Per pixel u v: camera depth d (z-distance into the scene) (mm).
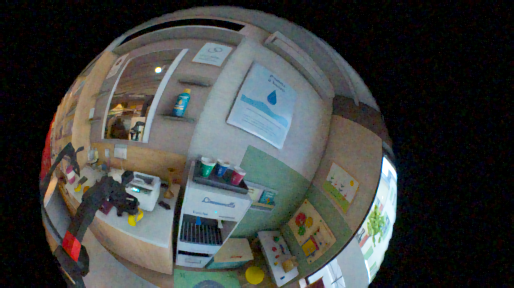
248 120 593
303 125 615
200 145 667
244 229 1202
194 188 448
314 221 815
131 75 187
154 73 270
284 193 994
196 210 509
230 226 666
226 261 909
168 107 472
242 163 770
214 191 481
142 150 594
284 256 935
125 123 425
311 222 845
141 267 709
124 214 378
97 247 184
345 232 334
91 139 326
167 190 627
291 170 855
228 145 690
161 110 471
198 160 650
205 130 618
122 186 237
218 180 574
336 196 569
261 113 566
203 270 1032
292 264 708
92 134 307
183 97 390
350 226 288
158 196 575
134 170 654
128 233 322
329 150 679
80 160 246
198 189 452
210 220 776
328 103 380
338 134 471
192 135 603
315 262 563
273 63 282
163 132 556
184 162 700
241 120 591
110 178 171
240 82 439
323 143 710
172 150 632
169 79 348
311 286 355
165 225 461
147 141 553
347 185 419
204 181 485
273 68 322
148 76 269
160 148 608
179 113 442
